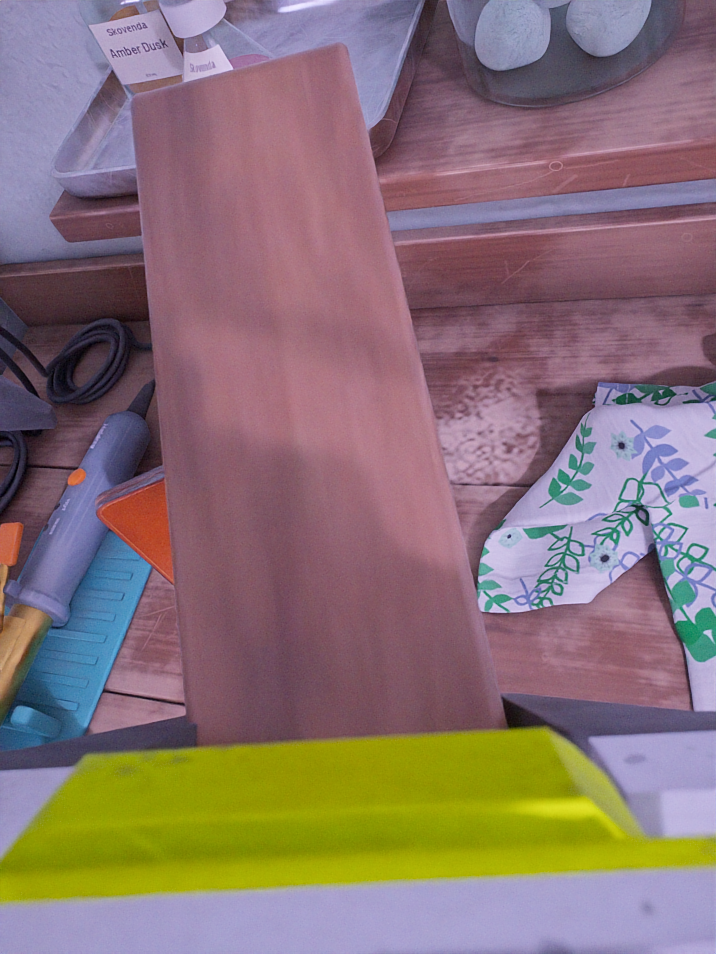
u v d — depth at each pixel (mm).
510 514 442
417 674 116
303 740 115
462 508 473
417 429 129
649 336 496
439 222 520
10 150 558
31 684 499
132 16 380
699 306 496
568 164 305
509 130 321
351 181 149
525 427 489
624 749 74
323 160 151
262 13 423
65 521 515
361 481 127
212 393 137
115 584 520
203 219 151
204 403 137
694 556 395
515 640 420
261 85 160
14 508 594
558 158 304
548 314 530
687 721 87
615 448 409
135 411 573
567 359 506
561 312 528
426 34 367
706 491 382
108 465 539
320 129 154
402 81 340
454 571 120
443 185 326
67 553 507
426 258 527
